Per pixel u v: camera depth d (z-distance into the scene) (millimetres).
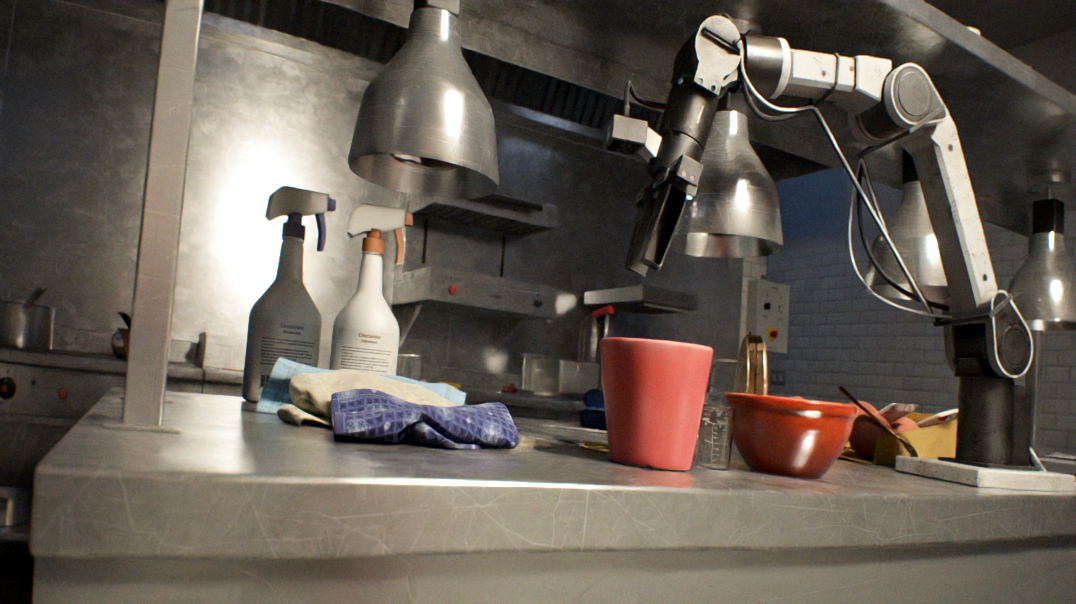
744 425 757
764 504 599
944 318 955
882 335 5174
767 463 752
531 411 2917
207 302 3021
